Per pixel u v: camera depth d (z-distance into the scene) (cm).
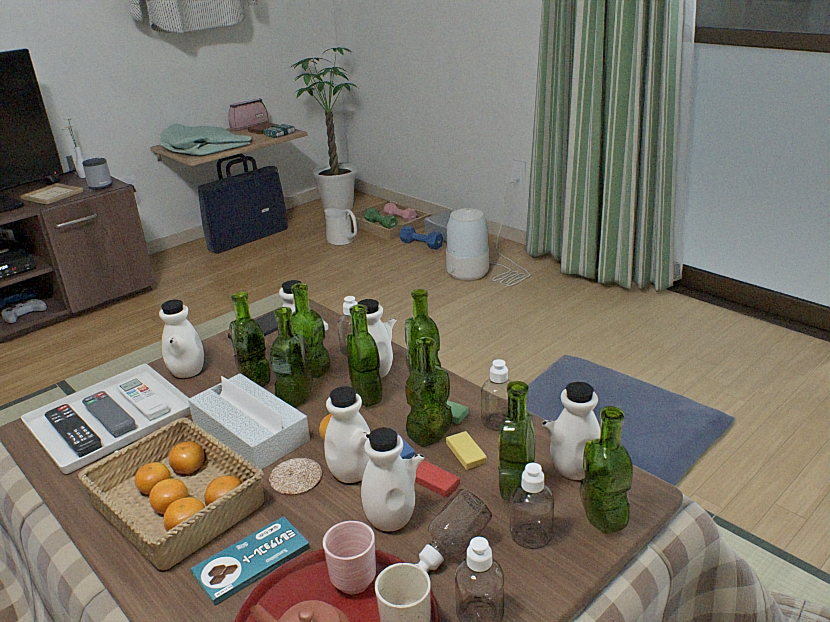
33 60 267.1
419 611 90.8
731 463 183.4
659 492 117.1
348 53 351.8
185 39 303.3
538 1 264.0
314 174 349.4
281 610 99.9
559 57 253.9
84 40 276.8
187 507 111.8
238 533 113.9
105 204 261.6
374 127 357.4
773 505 169.9
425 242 318.7
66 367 240.7
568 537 109.7
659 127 240.2
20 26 260.8
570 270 275.6
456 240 275.7
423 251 310.2
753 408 202.8
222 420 131.1
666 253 255.1
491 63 290.0
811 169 222.7
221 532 113.6
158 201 317.6
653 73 228.6
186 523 107.3
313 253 314.2
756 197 238.2
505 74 286.9
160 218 320.7
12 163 251.3
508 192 308.1
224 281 293.6
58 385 231.1
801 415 199.0
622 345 235.5
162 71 300.9
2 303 268.2
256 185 321.0
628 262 258.9
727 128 237.1
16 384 233.0
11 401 224.6
